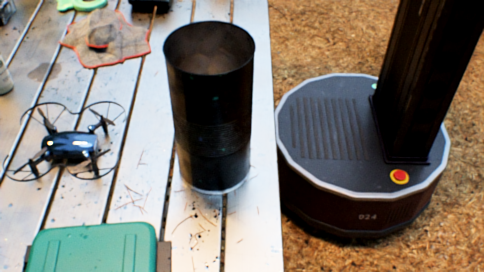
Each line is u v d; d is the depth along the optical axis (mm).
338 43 2142
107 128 701
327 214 1348
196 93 510
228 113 536
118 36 840
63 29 893
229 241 587
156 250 509
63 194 633
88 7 928
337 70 2009
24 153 681
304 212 1401
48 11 935
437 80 1127
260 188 644
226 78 499
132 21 915
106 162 672
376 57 2072
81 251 496
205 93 508
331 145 1372
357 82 1568
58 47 855
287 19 2267
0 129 713
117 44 833
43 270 478
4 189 637
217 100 517
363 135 1401
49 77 798
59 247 499
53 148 650
